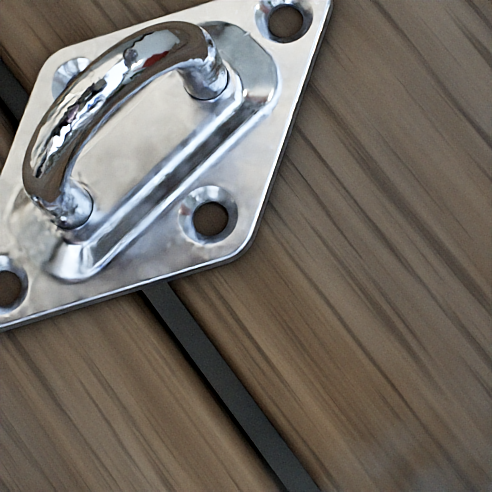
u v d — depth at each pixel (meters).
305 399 0.189
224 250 0.192
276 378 0.190
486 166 0.193
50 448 0.192
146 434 0.191
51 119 0.171
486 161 0.193
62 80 0.202
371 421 0.187
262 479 0.188
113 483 0.190
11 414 0.194
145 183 0.192
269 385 0.190
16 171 0.198
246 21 0.199
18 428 0.193
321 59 0.199
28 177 0.176
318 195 0.195
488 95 0.195
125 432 0.191
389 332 0.190
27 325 0.196
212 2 0.200
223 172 0.195
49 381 0.194
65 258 0.193
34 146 0.173
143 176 0.192
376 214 0.193
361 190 0.194
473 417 0.186
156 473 0.190
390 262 0.192
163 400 0.192
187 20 0.200
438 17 0.198
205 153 0.194
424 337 0.189
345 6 0.201
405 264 0.191
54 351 0.195
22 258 0.196
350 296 0.191
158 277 0.193
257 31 0.198
